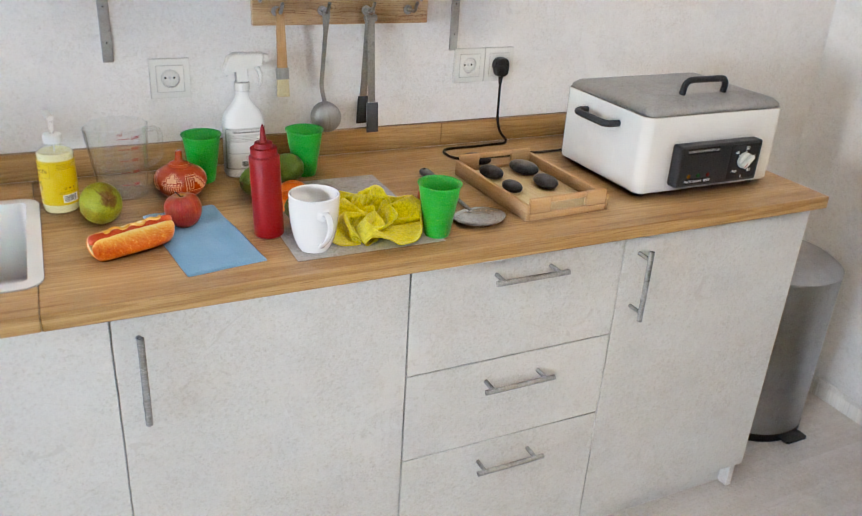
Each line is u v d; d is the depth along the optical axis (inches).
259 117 67.69
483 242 59.41
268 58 66.70
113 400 52.35
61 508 53.90
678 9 87.56
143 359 50.20
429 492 68.47
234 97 67.17
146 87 67.14
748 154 70.63
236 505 60.14
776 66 97.32
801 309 89.37
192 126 70.08
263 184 55.85
